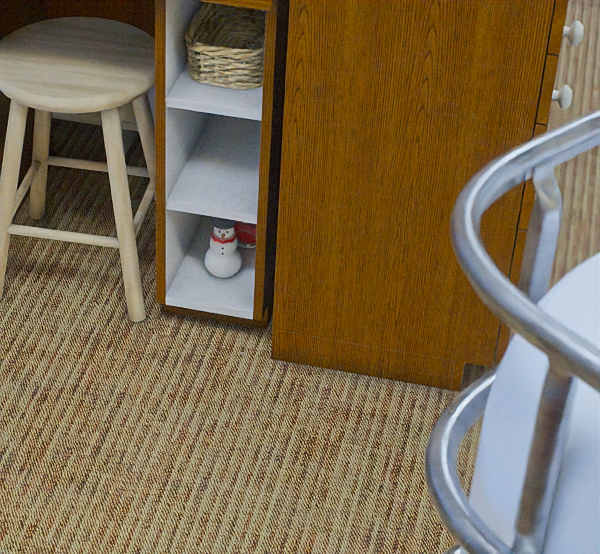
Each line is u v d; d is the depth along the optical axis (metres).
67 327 2.741
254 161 2.699
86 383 2.620
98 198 3.083
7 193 2.666
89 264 2.899
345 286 2.567
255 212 2.569
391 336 2.612
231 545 2.332
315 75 2.331
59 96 2.496
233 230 2.711
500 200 2.398
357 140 2.387
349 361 2.666
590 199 3.180
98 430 2.525
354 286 2.563
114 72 2.570
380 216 2.465
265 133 2.452
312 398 2.621
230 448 2.509
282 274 2.580
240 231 2.829
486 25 2.219
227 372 2.665
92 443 2.499
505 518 1.092
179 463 2.473
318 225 2.502
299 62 2.323
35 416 2.544
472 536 1.080
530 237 1.131
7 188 2.661
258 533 2.356
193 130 2.700
